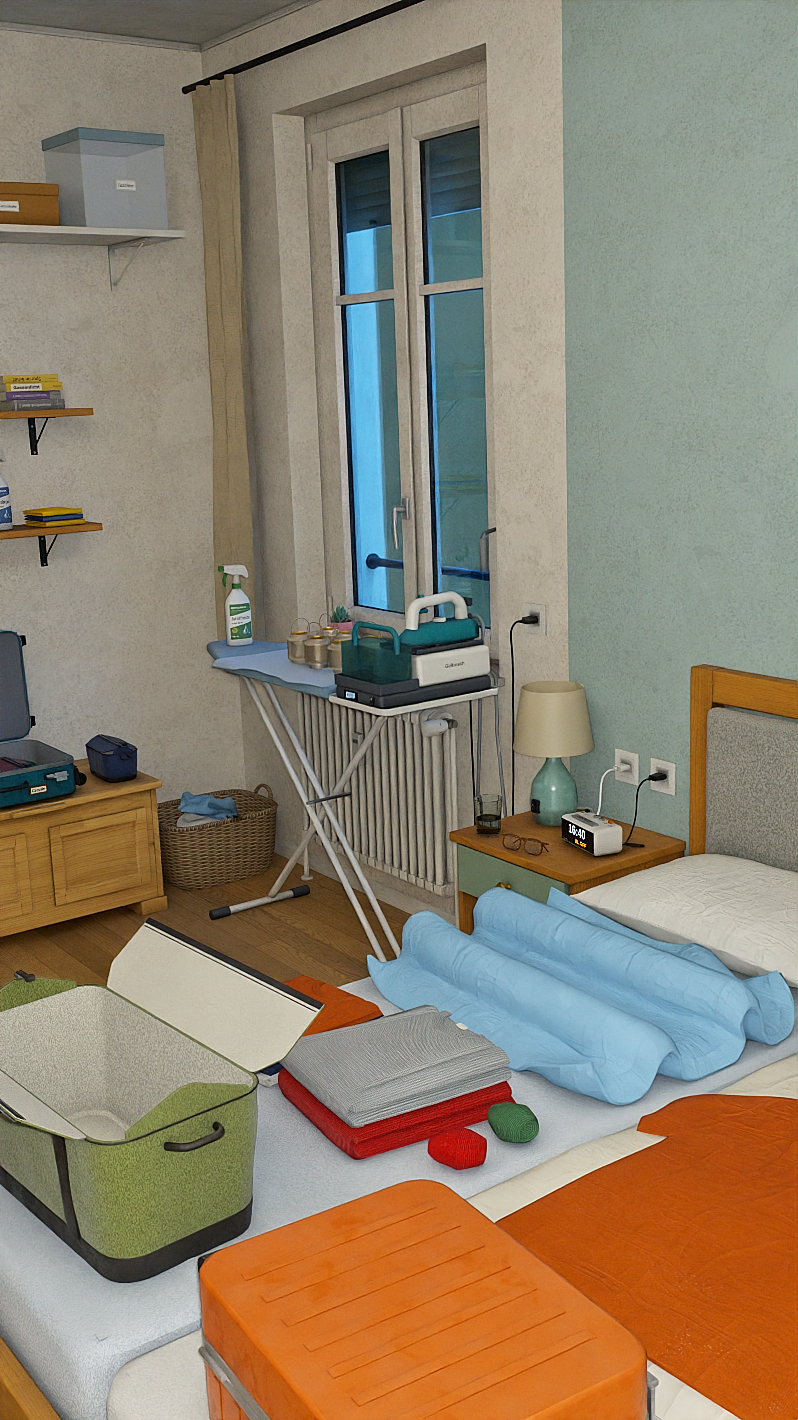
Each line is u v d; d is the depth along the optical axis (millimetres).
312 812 4380
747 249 3264
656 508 3615
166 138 5006
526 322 3897
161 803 5304
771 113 3156
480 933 3075
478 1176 2220
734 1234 1933
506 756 4258
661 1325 1766
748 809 3383
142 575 5207
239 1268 1654
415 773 4465
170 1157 1964
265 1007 2174
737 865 3183
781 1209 1986
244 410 4888
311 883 5122
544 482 3937
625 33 3457
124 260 4984
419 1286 1608
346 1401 1430
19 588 4943
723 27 3223
